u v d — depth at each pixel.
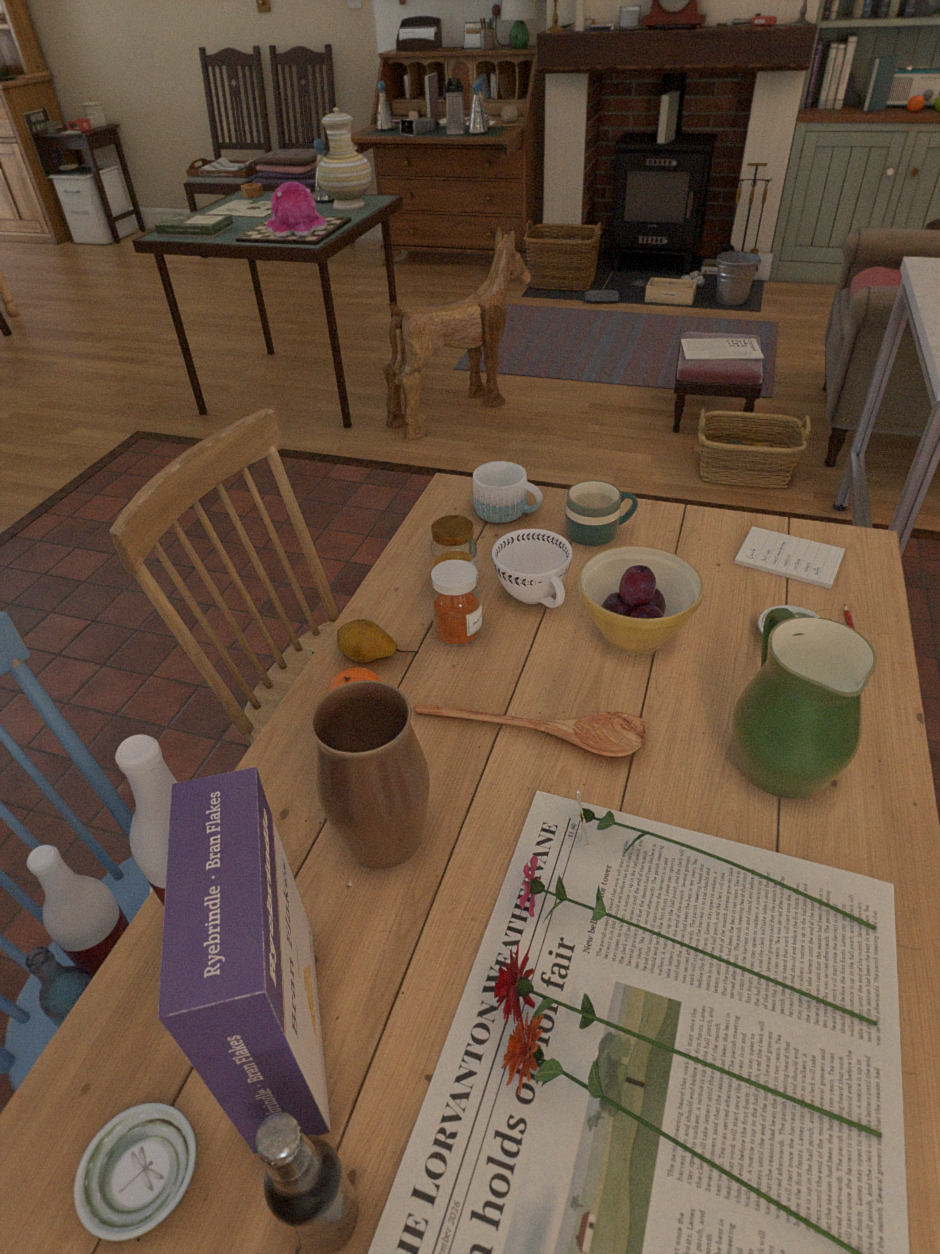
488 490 1.337
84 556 2.690
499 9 4.369
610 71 3.948
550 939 0.800
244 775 0.638
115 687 2.197
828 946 0.782
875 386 2.410
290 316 4.381
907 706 1.022
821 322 3.983
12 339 4.296
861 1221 0.616
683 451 3.057
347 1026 0.748
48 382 3.830
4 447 3.330
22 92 5.235
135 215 5.810
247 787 0.628
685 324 4.027
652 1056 0.713
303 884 0.865
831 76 3.993
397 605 1.224
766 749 0.871
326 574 2.553
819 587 1.213
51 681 2.227
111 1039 0.749
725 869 0.851
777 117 3.993
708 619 1.168
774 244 4.355
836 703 0.820
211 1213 0.642
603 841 0.884
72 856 1.787
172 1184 0.649
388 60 4.535
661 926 0.805
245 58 4.898
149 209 5.816
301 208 2.880
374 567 1.302
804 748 0.848
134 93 5.323
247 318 4.386
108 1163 0.663
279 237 2.902
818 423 3.181
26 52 5.205
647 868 0.856
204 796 0.623
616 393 3.468
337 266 5.037
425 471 3.020
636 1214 0.625
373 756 0.747
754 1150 0.655
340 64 4.828
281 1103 0.619
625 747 0.975
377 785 0.770
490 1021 0.742
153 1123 0.682
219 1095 0.585
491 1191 0.640
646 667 1.097
